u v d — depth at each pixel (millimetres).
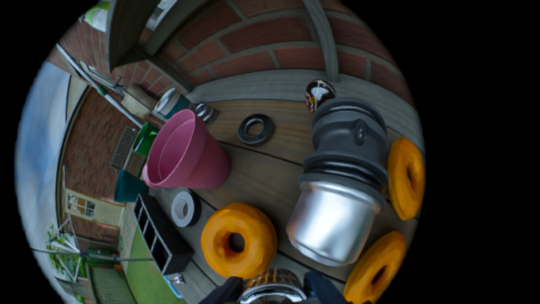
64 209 1512
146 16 103
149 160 185
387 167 52
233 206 149
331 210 53
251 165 189
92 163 2165
